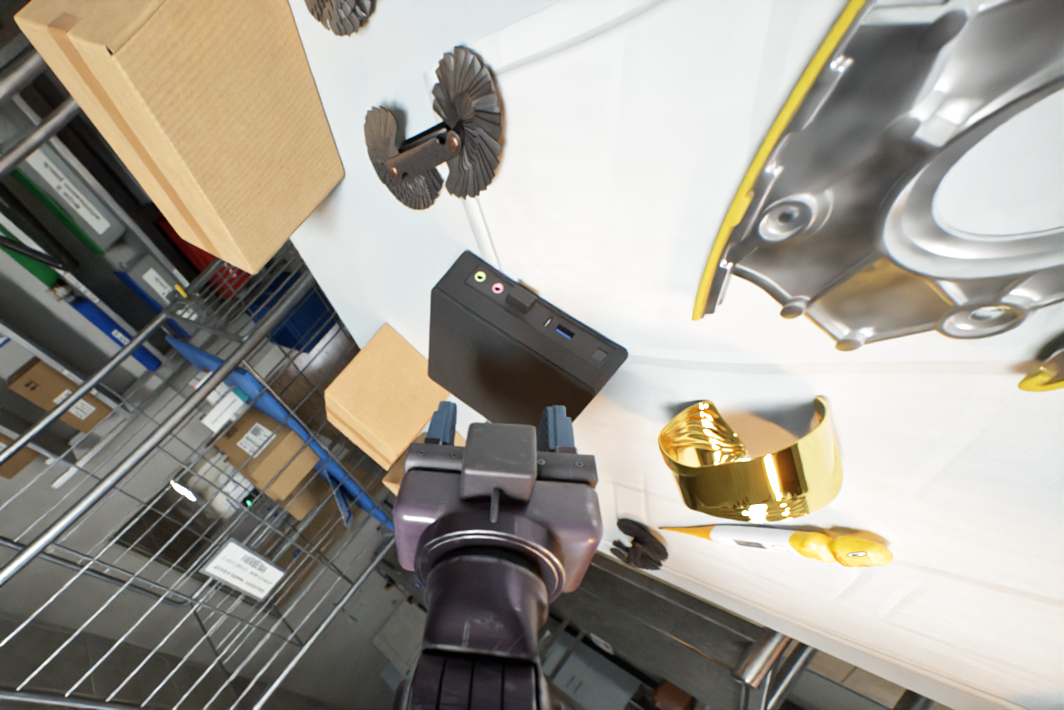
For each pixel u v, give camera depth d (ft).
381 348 1.475
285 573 3.986
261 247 1.004
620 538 1.625
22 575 9.076
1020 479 0.716
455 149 0.758
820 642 1.375
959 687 1.179
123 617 10.596
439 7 0.696
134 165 1.017
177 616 11.438
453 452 0.720
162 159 0.888
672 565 1.539
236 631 12.813
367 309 1.514
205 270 4.640
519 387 1.030
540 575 0.609
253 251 0.996
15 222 7.309
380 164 0.923
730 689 2.246
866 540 0.910
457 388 1.243
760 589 1.324
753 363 0.776
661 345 0.851
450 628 0.526
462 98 0.731
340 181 1.108
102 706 3.404
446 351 1.124
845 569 1.053
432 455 0.718
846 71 0.485
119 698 9.075
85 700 3.321
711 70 0.558
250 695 12.957
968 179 0.522
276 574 3.923
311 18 0.856
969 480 0.750
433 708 0.455
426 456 0.718
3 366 7.764
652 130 0.624
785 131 0.529
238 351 2.970
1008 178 0.511
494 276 0.959
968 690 1.169
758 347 0.750
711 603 8.078
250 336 2.995
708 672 2.248
